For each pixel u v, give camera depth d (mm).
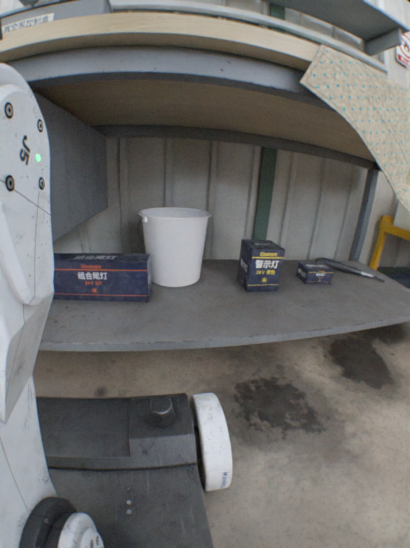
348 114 318
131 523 225
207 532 223
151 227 780
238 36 262
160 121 830
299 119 643
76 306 697
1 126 83
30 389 178
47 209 149
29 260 126
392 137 351
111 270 698
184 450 324
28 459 146
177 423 352
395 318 718
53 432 319
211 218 1202
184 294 819
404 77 968
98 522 218
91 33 229
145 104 608
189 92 509
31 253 128
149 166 1061
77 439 318
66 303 708
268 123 754
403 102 320
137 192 1103
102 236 1163
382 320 704
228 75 319
